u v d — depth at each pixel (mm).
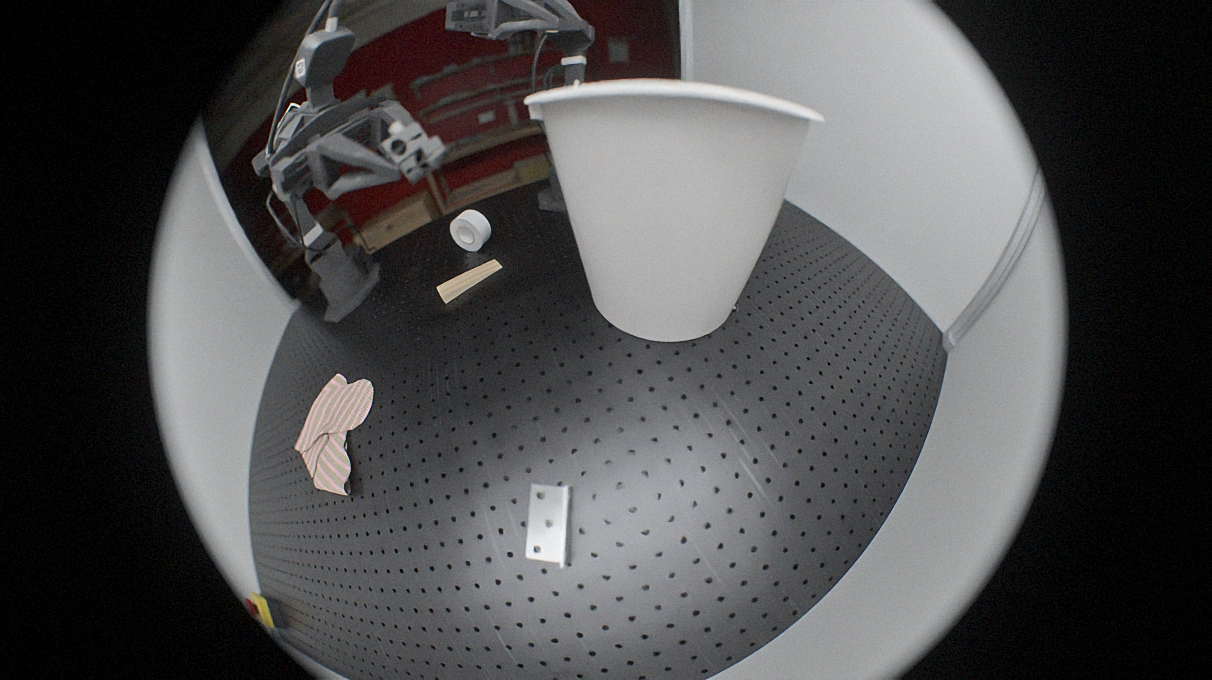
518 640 107
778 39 282
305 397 274
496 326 349
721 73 502
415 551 157
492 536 181
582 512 198
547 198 597
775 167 137
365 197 1796
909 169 216
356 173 117
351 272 419
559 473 224
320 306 463
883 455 172
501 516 195
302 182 87
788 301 339
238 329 212
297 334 401
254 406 225
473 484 215
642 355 303
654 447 234
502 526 188
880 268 382
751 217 171
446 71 1294
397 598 110
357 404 268
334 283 383
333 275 390
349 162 101
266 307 348
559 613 132
